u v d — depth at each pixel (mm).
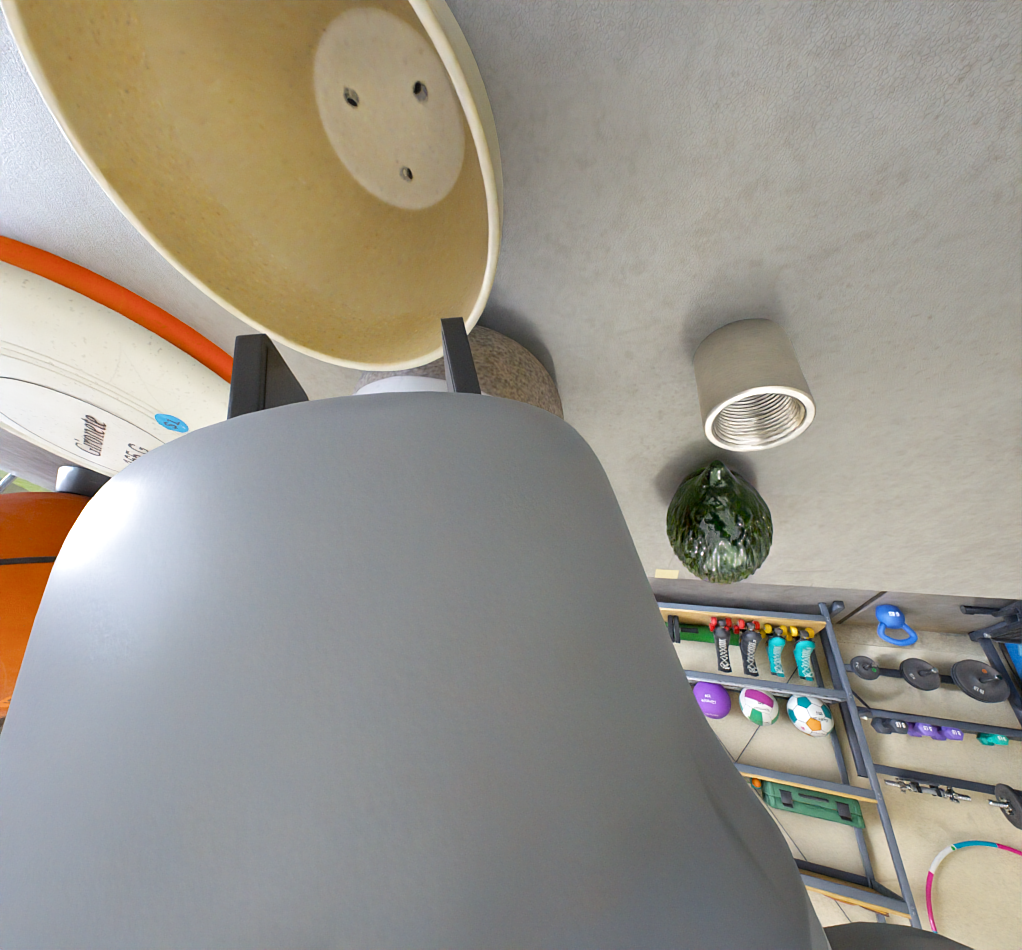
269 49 105
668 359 187
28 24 69
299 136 124
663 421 223
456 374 62
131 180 94
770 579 383
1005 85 99
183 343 220
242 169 115
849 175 119
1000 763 2021
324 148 130
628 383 203
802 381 142
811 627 2340
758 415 172
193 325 222
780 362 145
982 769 2026
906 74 101
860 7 93
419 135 125
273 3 96
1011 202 118
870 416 195
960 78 100
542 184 135
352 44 110
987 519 248
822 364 175
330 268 135
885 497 246
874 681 2354
